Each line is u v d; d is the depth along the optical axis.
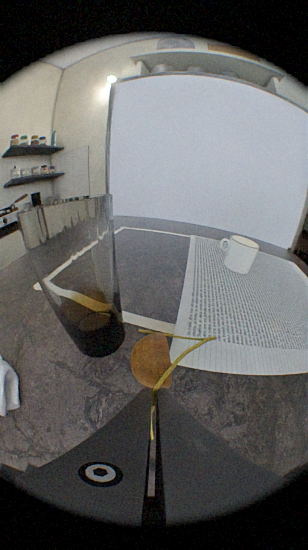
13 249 0.645
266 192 0.486
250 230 0.630
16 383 0.088
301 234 1.980
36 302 0.204
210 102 0.290
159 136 0.485
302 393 0.079
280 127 0.228
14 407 0.066
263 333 0.174
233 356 0.149
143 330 0.180
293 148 0.268
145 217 0.765
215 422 0.087
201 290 0.257
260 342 0.161
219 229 0.677
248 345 0.160
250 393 0.106
